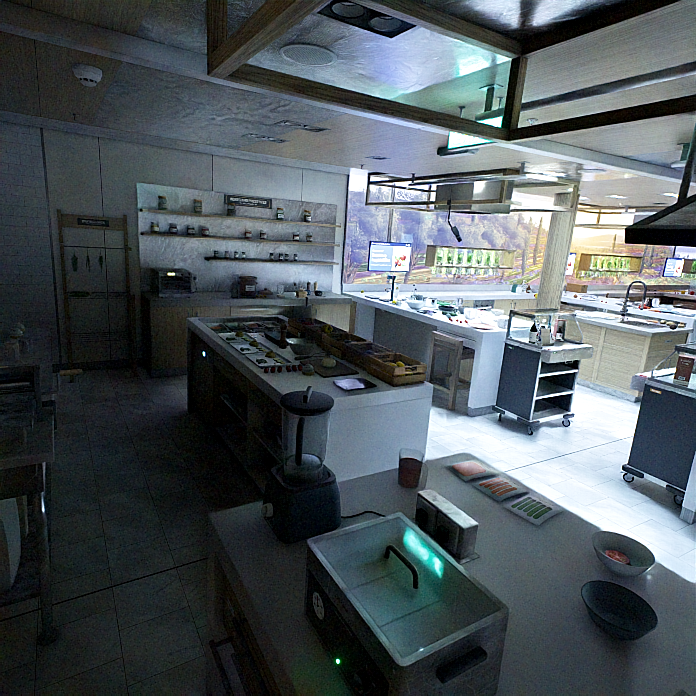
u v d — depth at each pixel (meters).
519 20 1.500
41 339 3.513
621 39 1.596
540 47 1.603
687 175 1.333
